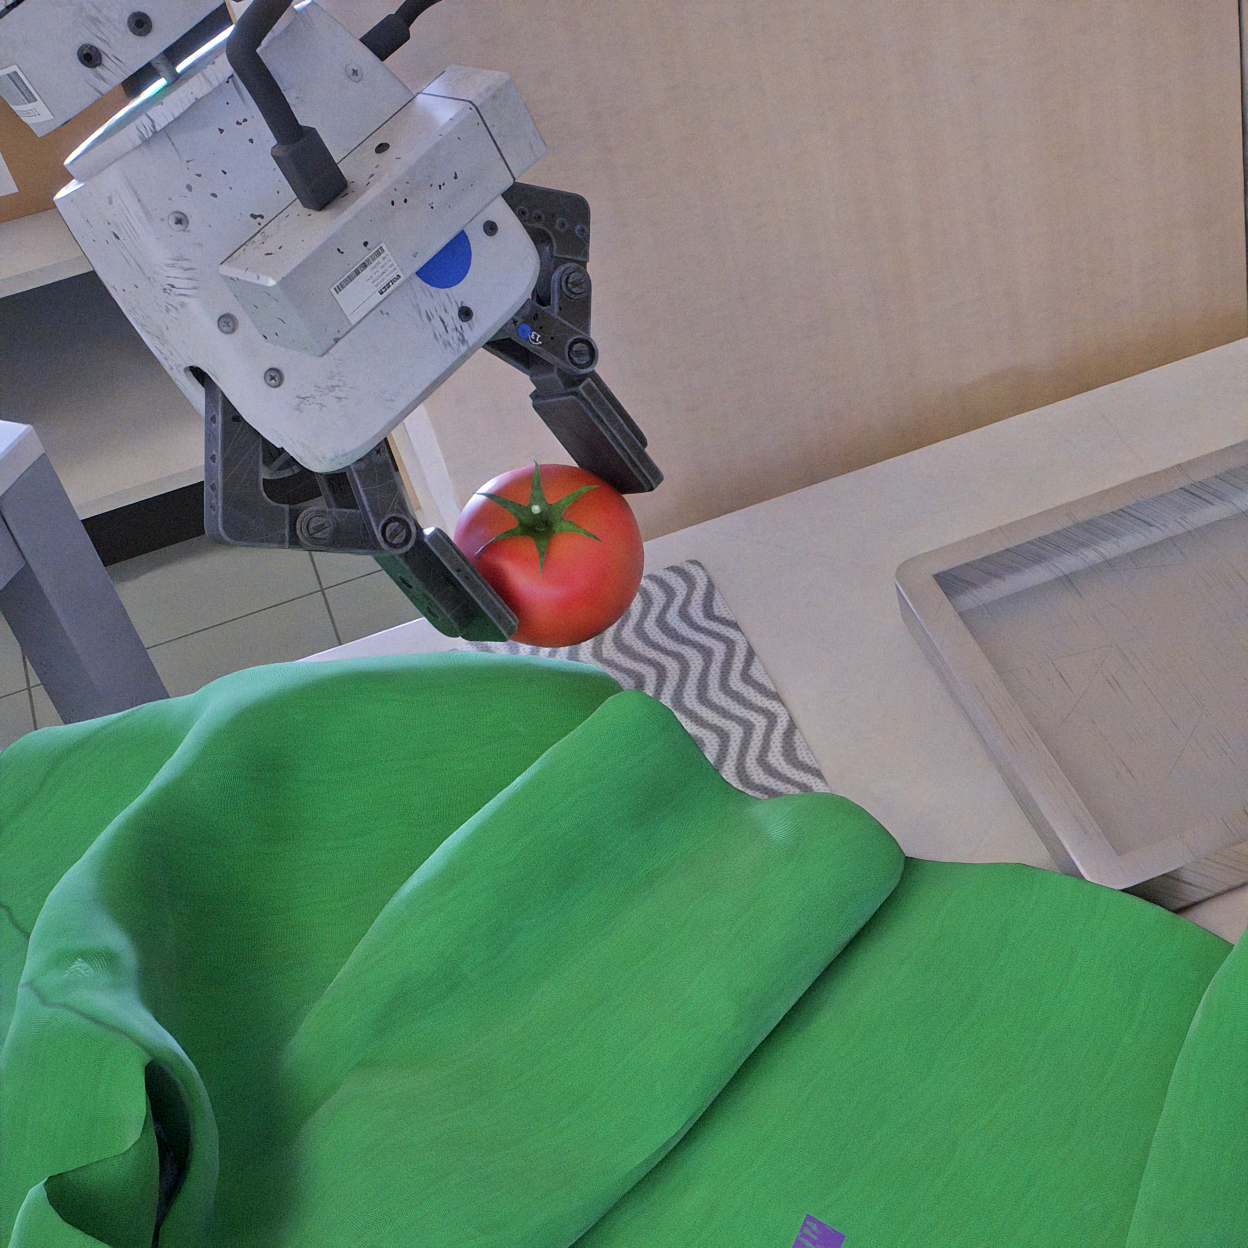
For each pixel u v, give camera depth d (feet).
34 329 8.242
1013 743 2.217
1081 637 2.395
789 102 2.555
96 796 2.361
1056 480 2.621
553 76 2.429
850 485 2.659
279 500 7.929
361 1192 1.892
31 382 7.992
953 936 2.097
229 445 2.016
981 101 2.649
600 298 2.624
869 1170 1.938
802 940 2.044
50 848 2.345
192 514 7.834
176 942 2.130
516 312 2.152
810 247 2.688
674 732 2.134
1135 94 2.724
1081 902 2.072
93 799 2.360
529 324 2.161
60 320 8.266
